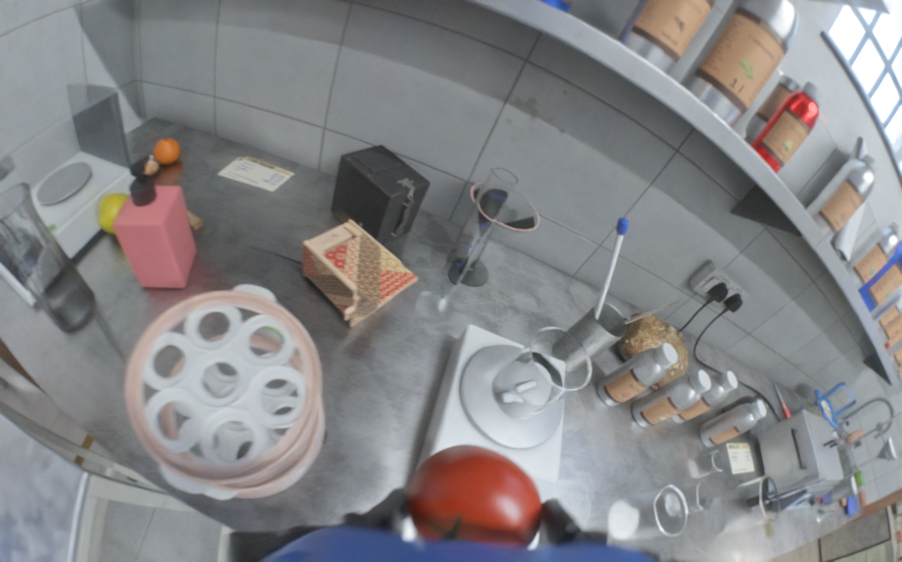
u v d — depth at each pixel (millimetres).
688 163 474
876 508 547
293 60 465
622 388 477
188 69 472
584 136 494
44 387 191
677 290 679
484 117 507
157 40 410
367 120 542
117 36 346
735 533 404
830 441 430
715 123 259
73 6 183
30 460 125
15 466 105
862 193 257
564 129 493
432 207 658
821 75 261
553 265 705
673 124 435
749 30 196
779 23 168
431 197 641
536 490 129
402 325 475
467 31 406
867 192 250
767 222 411
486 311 552
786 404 789
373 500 312
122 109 486
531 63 426
